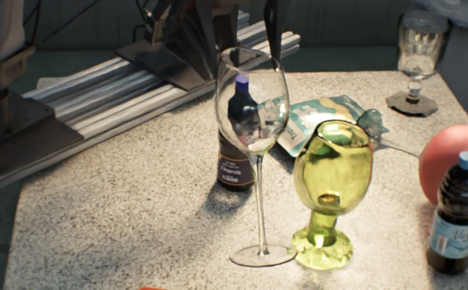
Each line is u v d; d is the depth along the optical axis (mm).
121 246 1122
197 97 1471
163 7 1210
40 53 3245
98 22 3225
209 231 1157
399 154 1343
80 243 1123
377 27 3379
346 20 3347
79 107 1365
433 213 1214
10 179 1225
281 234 1158
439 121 1436
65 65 3170
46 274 1069
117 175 1260
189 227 1162
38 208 1184
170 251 1117
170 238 1140
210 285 1065
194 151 1325
